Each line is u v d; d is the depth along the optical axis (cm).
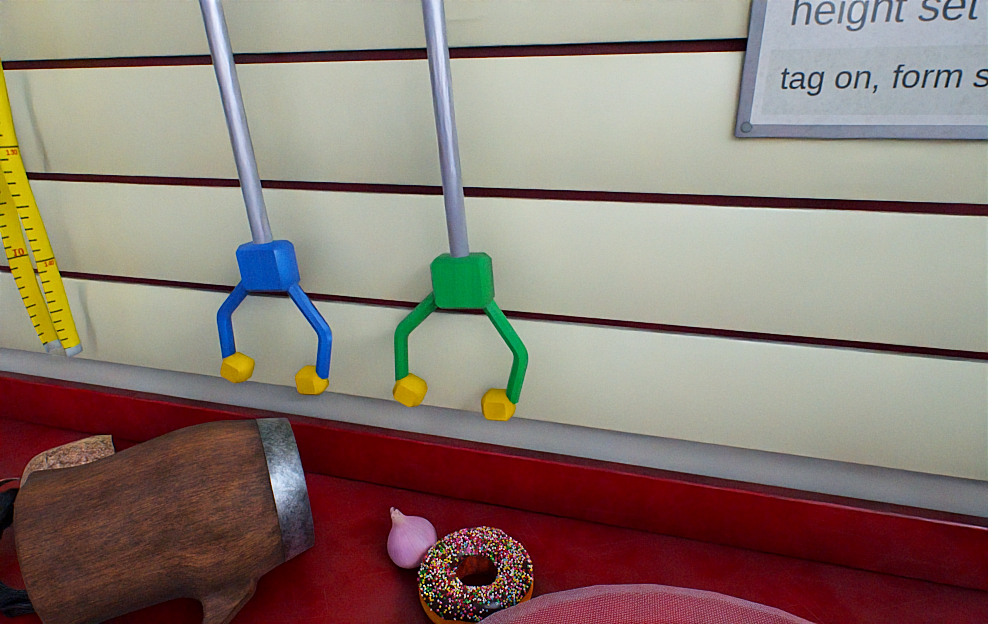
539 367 47.2
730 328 42.0
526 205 43.0
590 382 46.5
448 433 54.6
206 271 53.0
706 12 35.8
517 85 40.2
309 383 48.4
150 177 52.3
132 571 37.2
